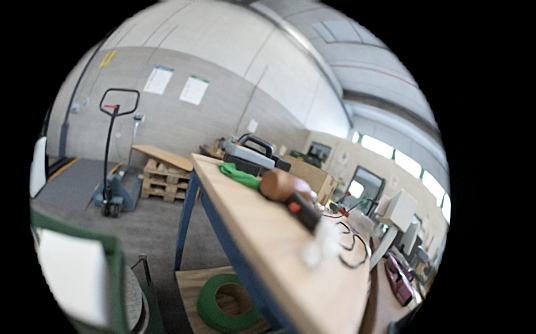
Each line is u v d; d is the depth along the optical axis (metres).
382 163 1.911
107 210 0.874
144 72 1.218
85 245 0.067
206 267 1.042
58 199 0.410
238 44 1.567
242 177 0.379
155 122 1.938
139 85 1.339
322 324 0.062
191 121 2.278
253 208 0.242
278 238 0.178
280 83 2.541
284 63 2.198
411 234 0.245
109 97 1.084
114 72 0.789
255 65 2.050
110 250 0.124
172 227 1.299
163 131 2.112
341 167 2.990
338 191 3.044
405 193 0.153
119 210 1.066
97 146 1.427
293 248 0.167
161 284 0.706
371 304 0.089
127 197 1.040
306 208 0.260
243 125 2.821
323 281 0.118
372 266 0.219
